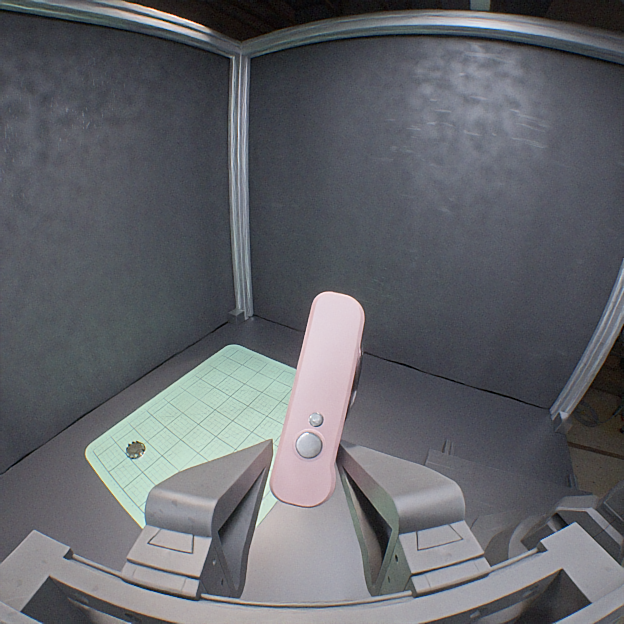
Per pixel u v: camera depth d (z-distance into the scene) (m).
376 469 0.080
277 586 0.253
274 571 0.273
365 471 0.080
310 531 0.332
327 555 0.297
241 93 0.568
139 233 0.521
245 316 0.873
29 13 0.150
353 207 0.603
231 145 0.641
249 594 0.239
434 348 0.631
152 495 0.056
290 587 0.253
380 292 0.655
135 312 0.563
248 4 1.208
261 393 0.594
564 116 0.288
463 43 0.321
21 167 0.263
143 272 0.558
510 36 0.258
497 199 0.435
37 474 0.319
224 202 0.715
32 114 0.241
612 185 0.282
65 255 0.387
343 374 0.116
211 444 0.464
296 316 0.821
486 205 0.452
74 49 0.241
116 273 0.497
